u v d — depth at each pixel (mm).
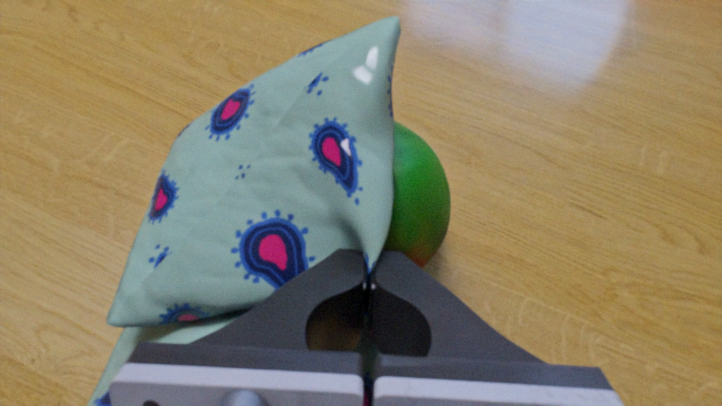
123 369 85
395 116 292
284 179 160
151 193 263
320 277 138
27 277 238
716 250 247
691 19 338
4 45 322
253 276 159
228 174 168
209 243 163
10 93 300
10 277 238
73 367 216
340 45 161
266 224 161
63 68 312
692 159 276
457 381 86
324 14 340
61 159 275
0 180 267
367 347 206
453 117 292
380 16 339
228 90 302
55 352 219
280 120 162
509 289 235
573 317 228
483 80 308
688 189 266
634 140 283
